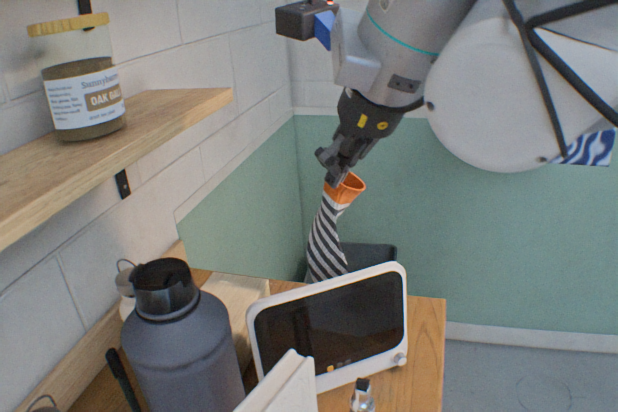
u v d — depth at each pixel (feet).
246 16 3.887
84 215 2.180
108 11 2.211
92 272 2.255
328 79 5.073
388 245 5.495
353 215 5.764
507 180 4.990
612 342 5.482
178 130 1.949
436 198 5.340
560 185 4.829
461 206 5.293
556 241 5.131
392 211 5.583
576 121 0.772
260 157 4.453
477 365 5.696
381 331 2.077
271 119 4.685
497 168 0.925
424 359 2.225
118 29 2.306
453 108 0.888
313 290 1.896
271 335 1.867
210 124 3.424
